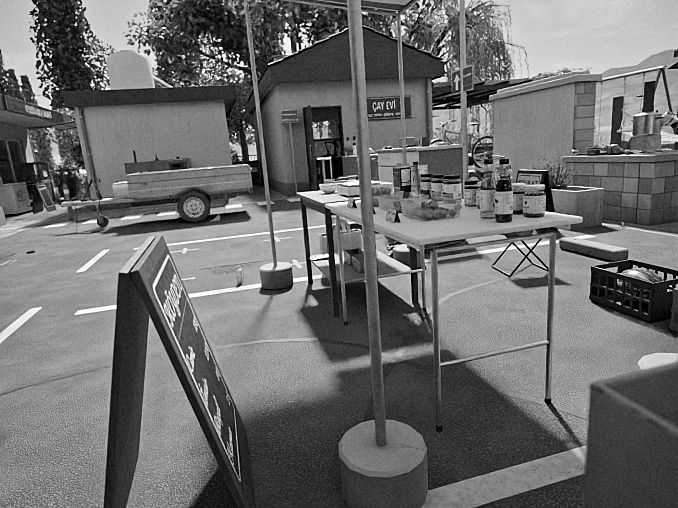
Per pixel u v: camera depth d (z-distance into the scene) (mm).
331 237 2657
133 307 1113
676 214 4660
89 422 1820
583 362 1980
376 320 1203
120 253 5397
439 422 1577
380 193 2225
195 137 11677
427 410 1716
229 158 12002
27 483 1488
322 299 3112
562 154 5969
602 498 480
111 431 1038
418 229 1528
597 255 3552
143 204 10873
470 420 1634
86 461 1577
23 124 13956
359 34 1046
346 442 1317
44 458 1612
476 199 1933
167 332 1033
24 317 3239
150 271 1092
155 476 1472
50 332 2892
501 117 7103
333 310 2760
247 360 2264
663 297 2305
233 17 17183
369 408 1758
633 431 430
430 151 4381
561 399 1718
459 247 1465
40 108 12388
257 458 1520
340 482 1380
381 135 11339
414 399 1798
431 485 1338
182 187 7564
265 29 16543
